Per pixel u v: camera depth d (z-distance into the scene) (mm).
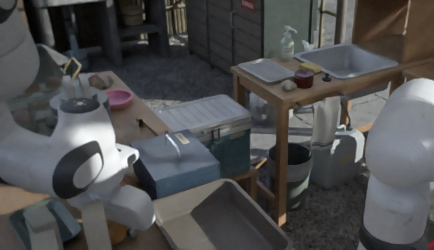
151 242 1017
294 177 2405
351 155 2711
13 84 635
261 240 1026
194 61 4489
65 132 801
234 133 2142
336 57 2641
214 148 2118
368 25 2698
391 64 2399
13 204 1119
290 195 2469
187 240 1020
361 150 2755
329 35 5315
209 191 1116
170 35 5168
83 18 4456
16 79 634
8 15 504
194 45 4463
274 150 2539
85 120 816
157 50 4617
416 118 683
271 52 3540
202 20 4180
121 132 1436
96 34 4618
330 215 2509
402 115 688
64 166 776
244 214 1090
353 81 2217
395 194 789
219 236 1034
